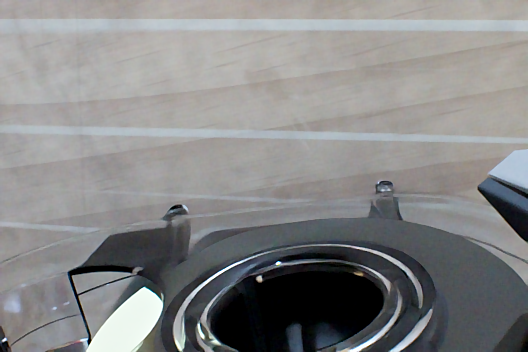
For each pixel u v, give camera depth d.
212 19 0.097
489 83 0.093
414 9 0.091
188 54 0.100
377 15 0.092
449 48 0.092
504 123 0.095
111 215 0.113
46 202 0.115
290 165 0.103
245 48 0.098
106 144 0.108
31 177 0.113
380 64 0.095
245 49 0.098
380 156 0.100
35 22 0.102
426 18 0.091
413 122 0.097
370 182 0.102
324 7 0.093
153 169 0.108
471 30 0.091
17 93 0.108
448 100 0.095
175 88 0.102
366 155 0.100
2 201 0.116
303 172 0.103
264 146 0.103
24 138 0.111
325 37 0.095
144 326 0.073
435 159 0.099
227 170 0.106
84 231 0.116
